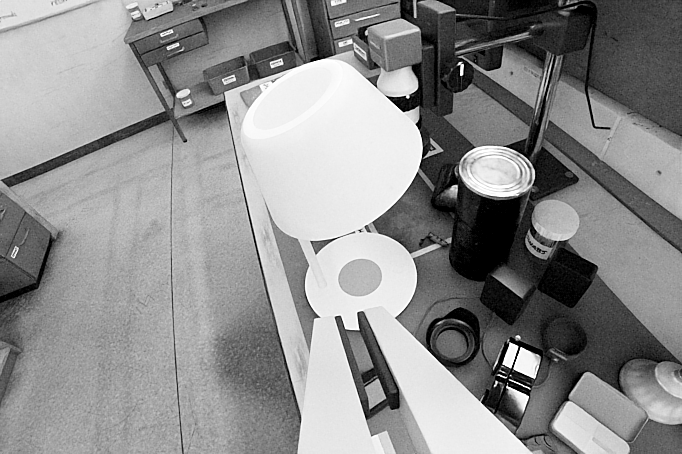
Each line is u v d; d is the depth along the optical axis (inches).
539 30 18.81
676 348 17.11
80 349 65.41
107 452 51.58
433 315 21.32
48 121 105.70
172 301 69.44
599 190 25.08
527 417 16.56
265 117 13.17
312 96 12.33
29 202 105.87
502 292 18.65
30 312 74.24
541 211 20.46
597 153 26.95
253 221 29.40
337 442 2.16
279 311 23.53
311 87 12.79
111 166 108.94
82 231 89.91
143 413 55.10
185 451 50.21
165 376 59.03
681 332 17.56
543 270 21.73
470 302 21.38
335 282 23.31
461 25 28.38
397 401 2.67
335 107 11.61
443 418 2.22
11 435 55.95
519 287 17.84
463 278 22.54
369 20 97.64
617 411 15.46
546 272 19.42
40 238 82.66
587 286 17.65
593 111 25.77
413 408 2.35
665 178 21.89
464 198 18.07
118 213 91.72
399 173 13.22
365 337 3.45
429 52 17.36
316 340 3.35
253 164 13.46
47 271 82.26
